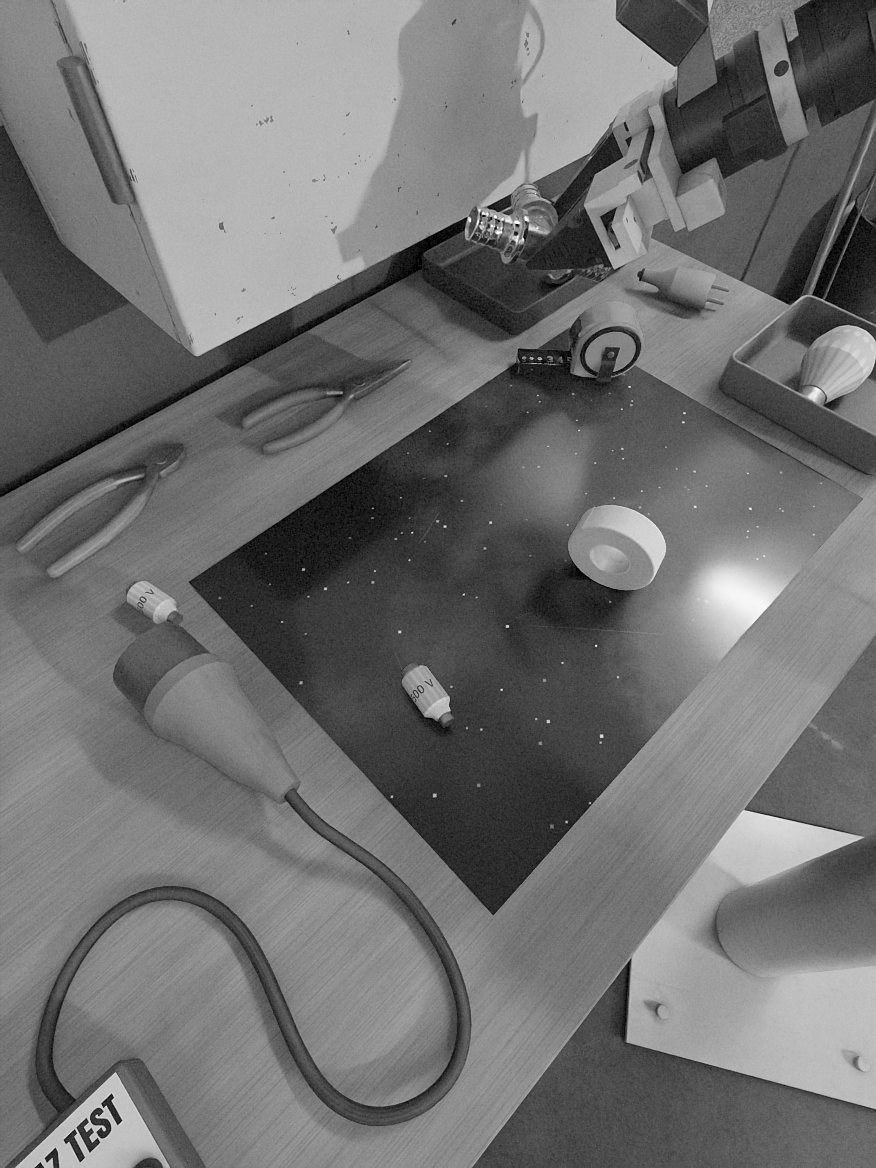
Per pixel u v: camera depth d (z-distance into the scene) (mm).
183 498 576
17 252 489
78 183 399
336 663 489
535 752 453
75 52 301
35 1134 341
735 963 1034
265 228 410
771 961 933
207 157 359
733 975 1028
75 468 594
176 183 356
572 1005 373
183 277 391
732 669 489
